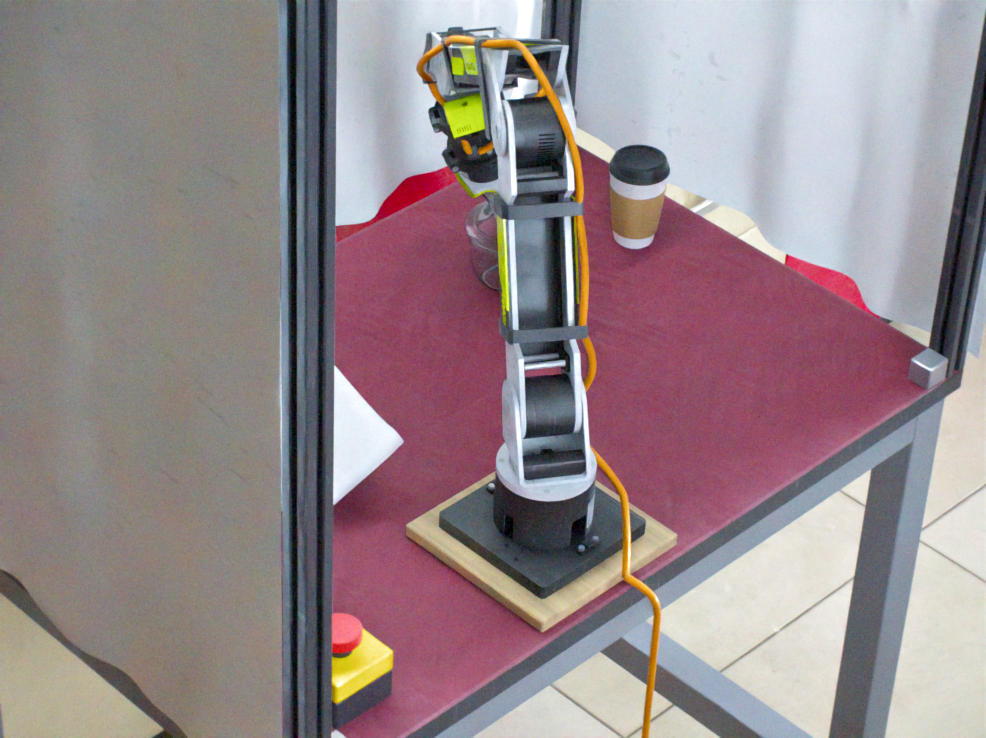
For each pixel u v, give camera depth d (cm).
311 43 192.8
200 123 202.6
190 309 214.4
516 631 256.1
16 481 250.6
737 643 378.4
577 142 343.1
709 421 281.9
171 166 208.8
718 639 378.9
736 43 300.6
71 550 244.5
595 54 316.5
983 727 367.6
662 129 312.5
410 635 255.0
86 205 218.8
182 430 223.2
